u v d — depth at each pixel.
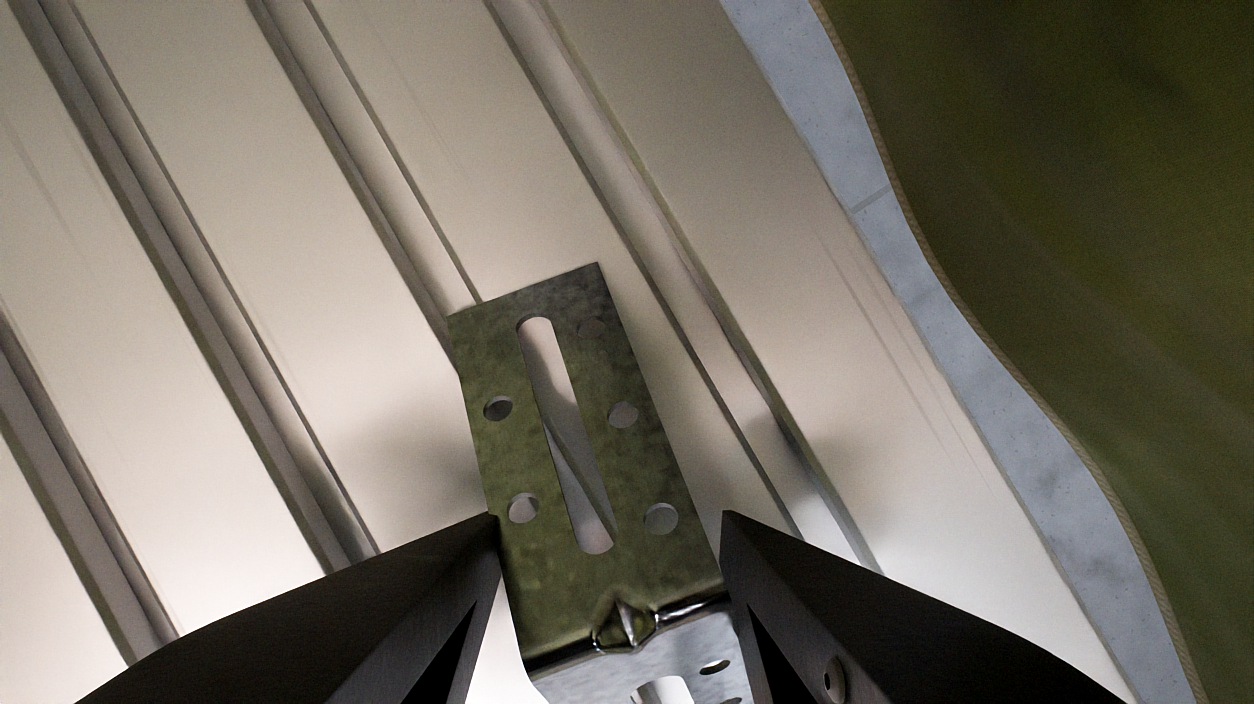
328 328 0.166
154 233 0.171
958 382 1.014
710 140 0.168
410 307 0.166
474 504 0.164
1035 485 1.008
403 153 0.168
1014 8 0.110
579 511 0.176
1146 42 0.090
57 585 0.163
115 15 0.169
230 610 0.163
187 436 0.164
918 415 0.166
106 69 0.169
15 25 0.168
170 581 0.163
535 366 0.166
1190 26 0.084
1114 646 0.999
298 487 0.170
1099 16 0.095
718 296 0.167
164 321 0.165
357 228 0.167
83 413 0.164
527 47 0.181
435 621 0.106
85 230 0.166
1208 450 0.126
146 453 0.164
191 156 0.167
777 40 1.034
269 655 0.082
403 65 0.169
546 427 0.177
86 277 0.166
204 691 0.075
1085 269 0.121
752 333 0.166
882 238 1.022
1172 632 0.163
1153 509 0.151
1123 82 0.096
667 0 0.170
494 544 0.136
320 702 0.074
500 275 0.167
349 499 0.164
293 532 0.164
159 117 0.168
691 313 0.179
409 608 0.096
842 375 0.166
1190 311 0.107
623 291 0.167
